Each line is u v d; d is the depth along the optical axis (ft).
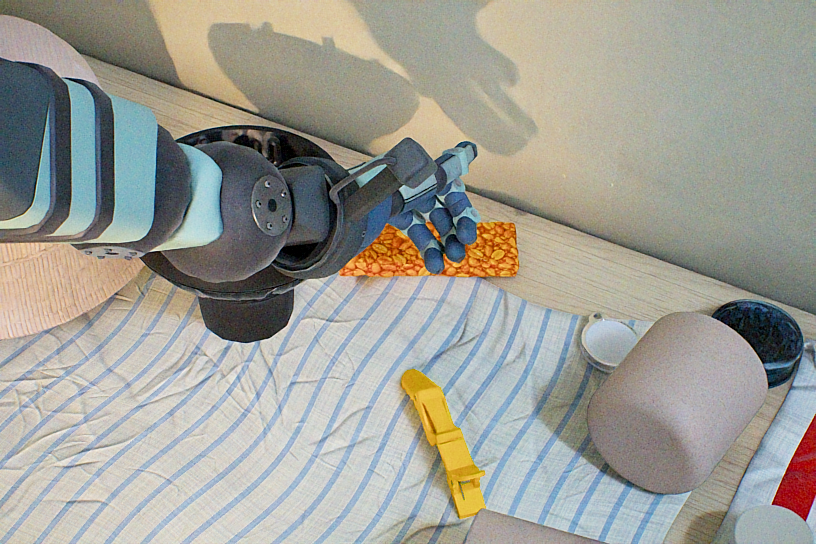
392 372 3.093
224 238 2.362
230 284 2.832
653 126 3.142
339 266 2.626
